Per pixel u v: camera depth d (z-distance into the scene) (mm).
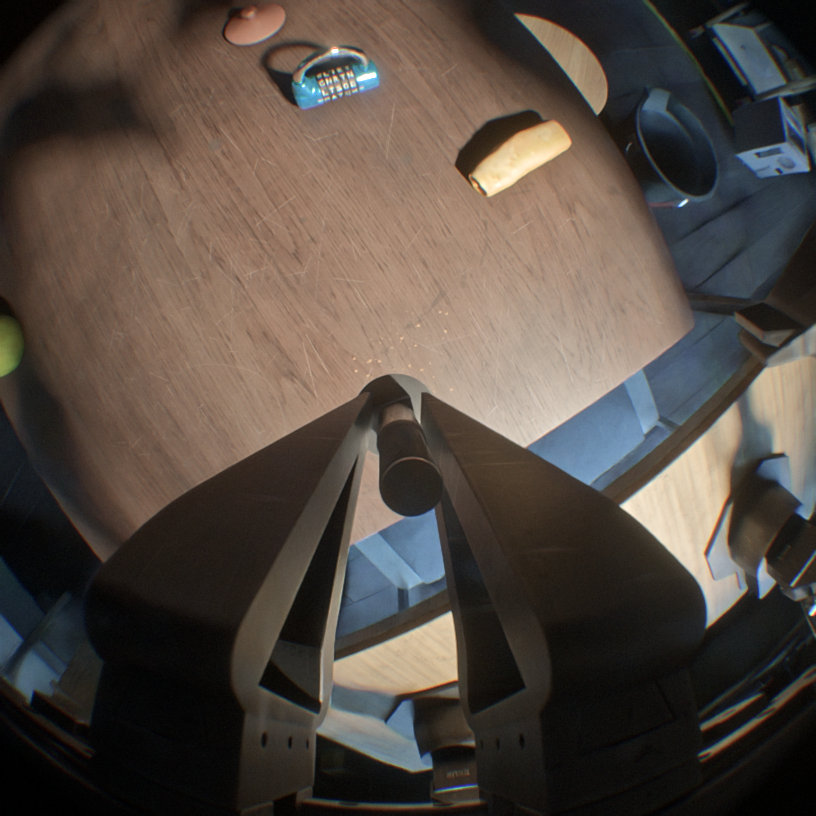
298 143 267
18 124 195
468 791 281
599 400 866
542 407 342
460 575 66
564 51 464
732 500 352
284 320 309
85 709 511
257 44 229
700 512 359
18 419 312
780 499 311
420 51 244
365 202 286
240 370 318
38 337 289
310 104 244
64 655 1507
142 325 300
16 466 1088
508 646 57
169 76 227
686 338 1095
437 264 304
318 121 262
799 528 281
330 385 327
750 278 1039
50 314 284
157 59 216
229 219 282
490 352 326
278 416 331
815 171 859
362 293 307
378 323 315
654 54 774
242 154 265
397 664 390
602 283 313
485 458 60
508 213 294
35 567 1257
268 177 274
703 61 752
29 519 1168
